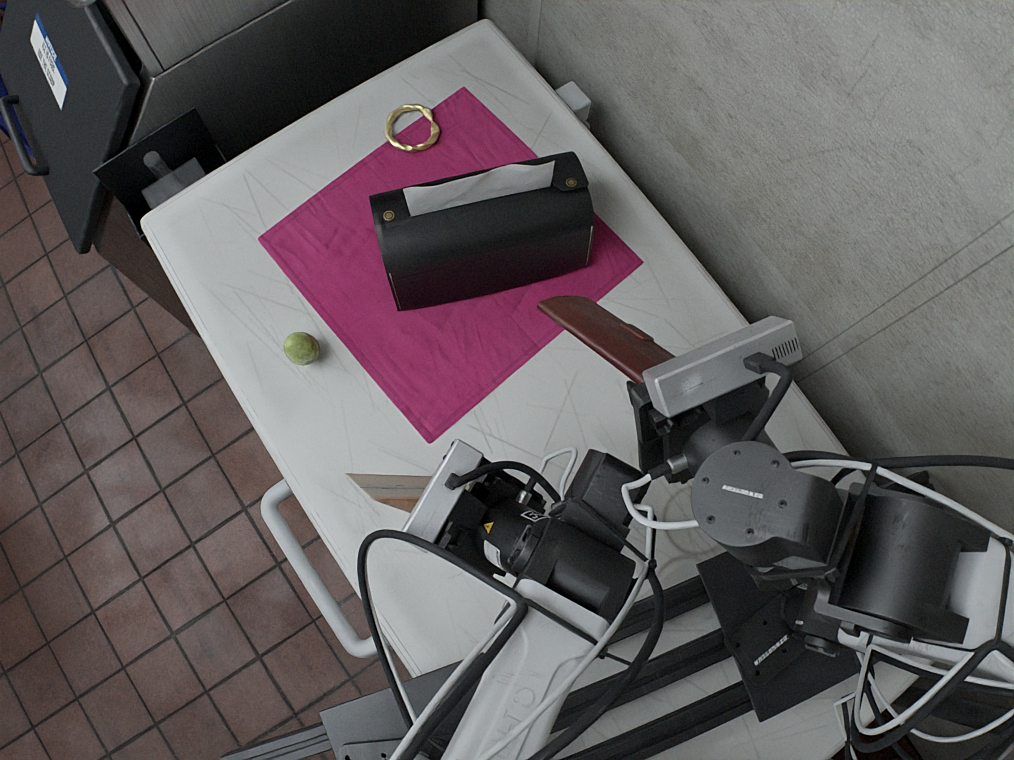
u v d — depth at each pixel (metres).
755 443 0.368
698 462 0.457
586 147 0.973
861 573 0.372
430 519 0.551
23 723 1.530
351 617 1.627
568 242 0.851
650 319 0.910
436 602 0.817
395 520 0.840
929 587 0.351
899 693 0.794
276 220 0.937
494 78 1.000
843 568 0.397
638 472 0.541
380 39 1.121
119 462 1.708
